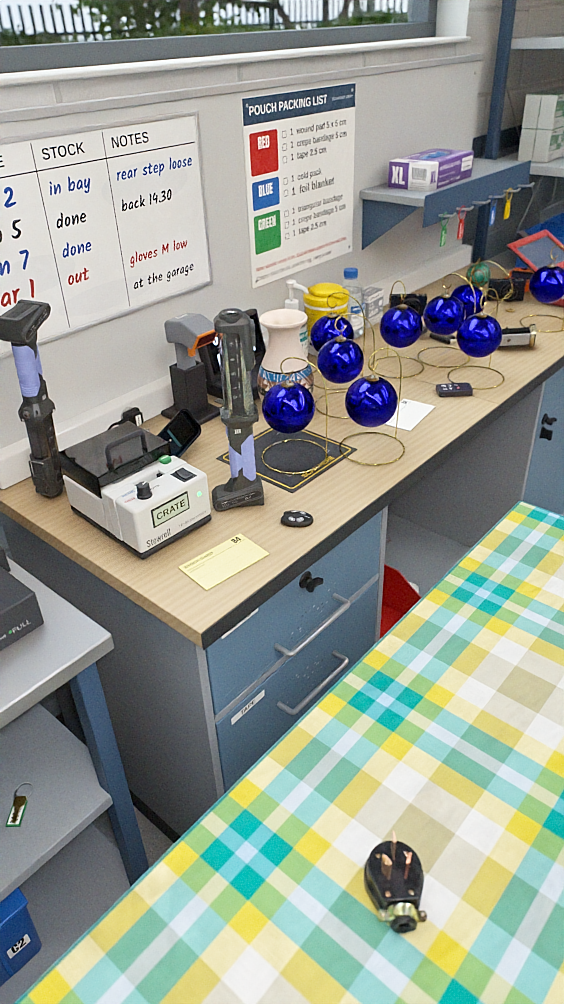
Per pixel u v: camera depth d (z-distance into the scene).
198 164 1.438
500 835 0.844
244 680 1.219
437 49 1.974
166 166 1.382
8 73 1.224
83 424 1.411
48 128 1.189
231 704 1.216
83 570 1.234
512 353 1.768
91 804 1.179
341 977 0.726
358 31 1.853
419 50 1.915
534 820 0.858
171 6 8.426
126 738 1.492
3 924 1.193
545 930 0.756
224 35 1.547
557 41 2.054
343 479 1.315
